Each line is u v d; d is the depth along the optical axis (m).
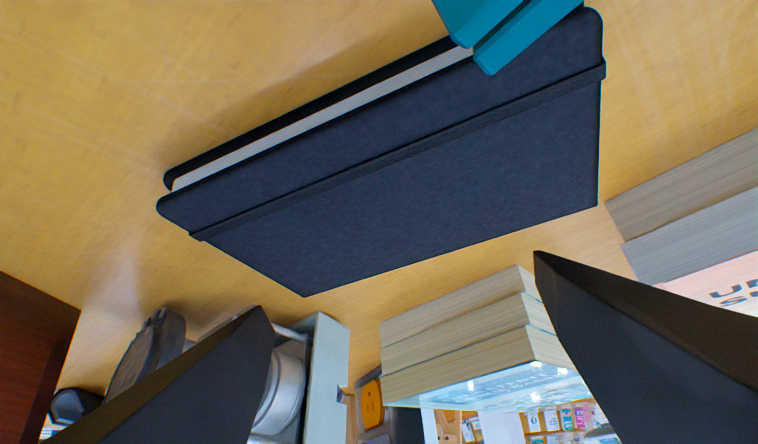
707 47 0.117
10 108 0.108
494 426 4.209
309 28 0.099
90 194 0.139
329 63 0.108
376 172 0.125
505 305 0.217
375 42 0.104
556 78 0.103
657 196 0.166
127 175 0.134
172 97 0.111
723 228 0.145
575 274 0.071
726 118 0.144
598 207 0.185
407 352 0.253
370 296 0.239
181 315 0.212
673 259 0.154
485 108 0.109
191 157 0.130
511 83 0.103
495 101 0.107
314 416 0.211
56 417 0.308
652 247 0.160
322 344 0.238
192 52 0.101
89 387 0.327
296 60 0.106
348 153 0.117
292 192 0.128
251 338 0.091
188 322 0.240
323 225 0.146
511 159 0.127
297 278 0.179
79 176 0.131
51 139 0.118
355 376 0.398
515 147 0.123
